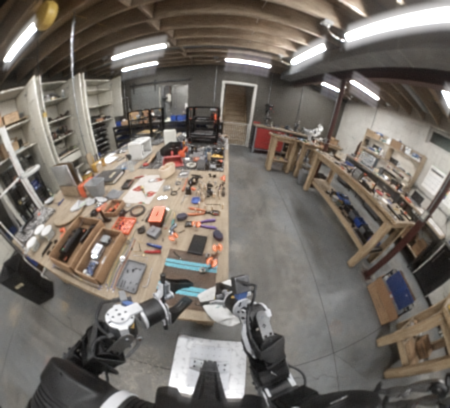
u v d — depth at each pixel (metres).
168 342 0.796
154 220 0.744
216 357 0.486
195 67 3.085
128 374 0.500
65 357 0.081
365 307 0.959
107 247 0.609
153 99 3.611
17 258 0.453
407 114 1.297
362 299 1.043
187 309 0.466
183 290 0.523
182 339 0.547
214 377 0.244
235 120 5.174
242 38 1.367
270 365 0.179
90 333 0.144
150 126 1.952
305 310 1.056
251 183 2.784
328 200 2.120
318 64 1.365
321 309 1.044
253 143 4.128
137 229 0.722
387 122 1.953
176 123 2.975
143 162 1.458
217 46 1.788
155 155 1.531
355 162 2.828
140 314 0.208
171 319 0.280
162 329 0.871
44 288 0.628
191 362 0.449
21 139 0.845
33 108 0.690
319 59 1.298
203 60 2.587
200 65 3.051
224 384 0.373
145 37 1.218
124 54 1.345
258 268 1.423
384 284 0.909
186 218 0.837
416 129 1.184
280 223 1.980
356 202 2.738
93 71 1.803
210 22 0.995
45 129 1.017
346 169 1.723
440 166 0.790
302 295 1.181
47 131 1.051
